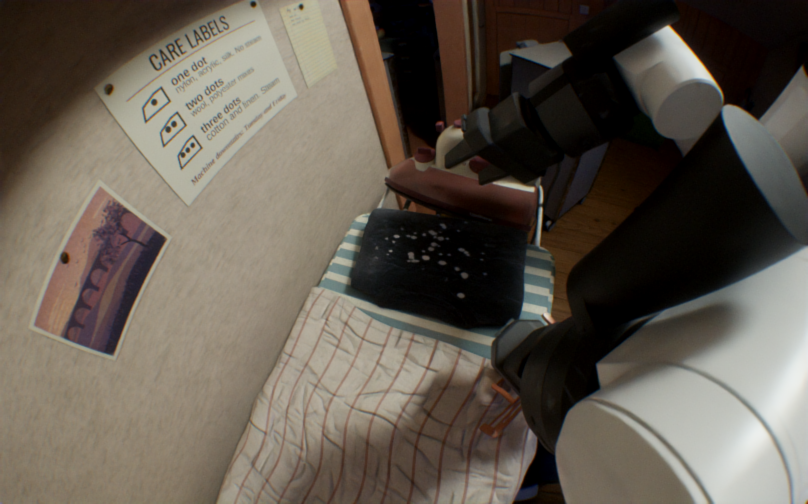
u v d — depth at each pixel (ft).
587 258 0.298
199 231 0.828
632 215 0.203
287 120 1.100
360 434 0.939
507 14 5.204
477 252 1.131
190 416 0.826
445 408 0.946
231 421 1.056
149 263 0.652
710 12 1.987
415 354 1.089
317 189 1.435
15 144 0.184
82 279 0.435
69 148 0.340
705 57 2.988
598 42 0.413
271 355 1.315
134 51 0.412
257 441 0.947
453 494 0.748
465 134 0.846
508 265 1.074
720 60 2.712
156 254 0.673
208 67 0.662
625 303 0.221
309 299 1.321
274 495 0.810
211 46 0.635
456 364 1.032
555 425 0.279
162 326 0.719
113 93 0.407
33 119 0.214
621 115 0.506
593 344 0.278
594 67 0.474
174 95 0.592
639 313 0.216
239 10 0.659
